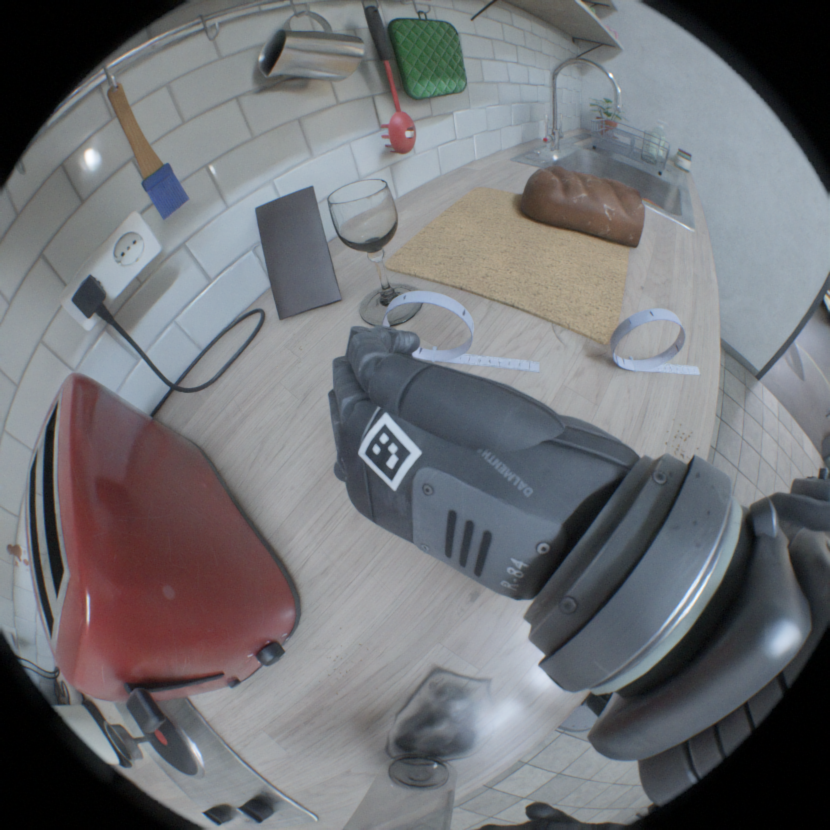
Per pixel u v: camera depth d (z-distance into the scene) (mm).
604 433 65
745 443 911
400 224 451
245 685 172
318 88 245
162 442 206
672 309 292
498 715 144
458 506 69
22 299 95
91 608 50
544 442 63
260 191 312
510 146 645
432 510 75
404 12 170
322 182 375
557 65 336
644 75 370
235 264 354
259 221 326
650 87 413
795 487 97
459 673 170
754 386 1017
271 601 172
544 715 136
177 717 131
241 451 292
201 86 131
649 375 257
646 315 201
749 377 1051
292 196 321
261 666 174
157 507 134
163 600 90
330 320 360
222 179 257
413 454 76
